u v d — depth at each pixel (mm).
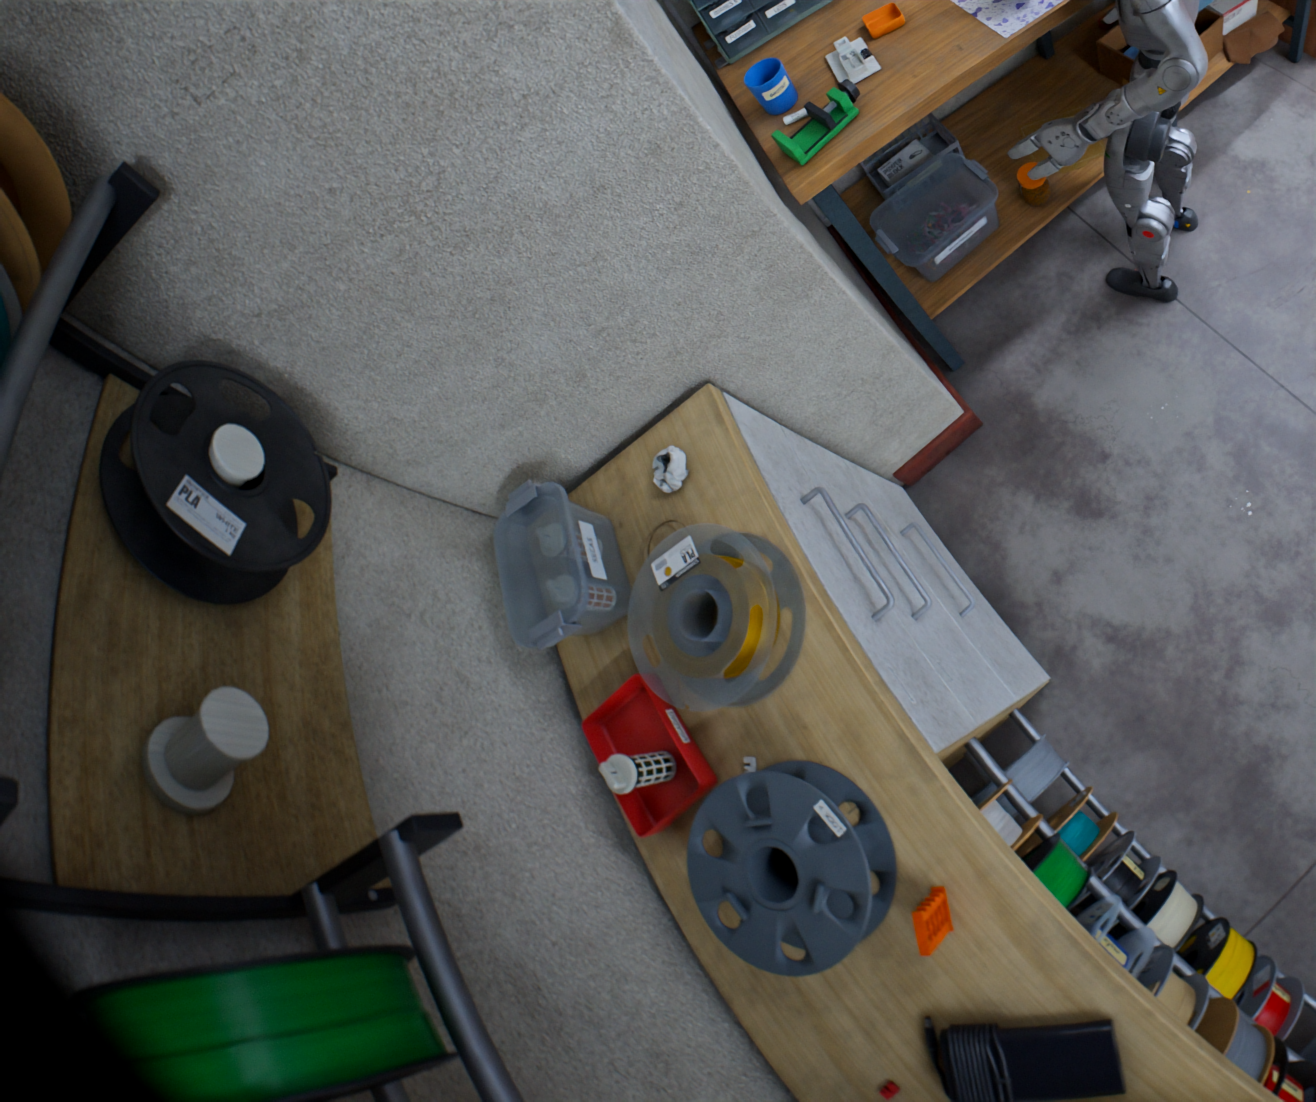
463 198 437
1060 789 913
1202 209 1834
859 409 1077
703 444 682
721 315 739
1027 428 1456
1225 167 1928
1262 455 1347
